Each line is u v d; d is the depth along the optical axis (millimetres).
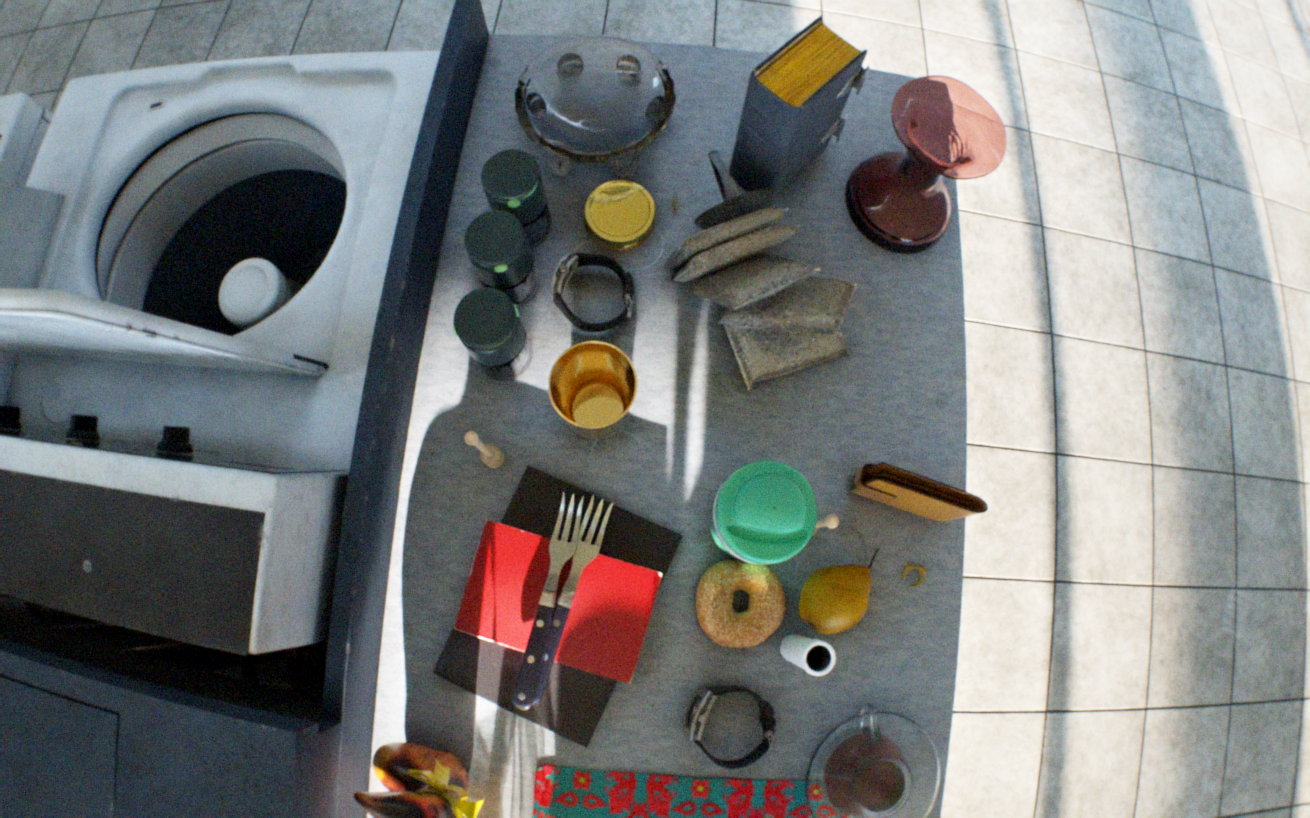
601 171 783
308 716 594
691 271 684
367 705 653
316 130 850
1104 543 1598
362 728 640
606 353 658
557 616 647
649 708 675
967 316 1709
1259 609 1556
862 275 759
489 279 674
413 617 691
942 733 666
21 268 722
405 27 1887
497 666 673
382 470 662
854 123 797
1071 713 1519
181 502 521
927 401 732
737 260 715
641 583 664
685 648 686
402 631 688
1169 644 1545
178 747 466
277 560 534
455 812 554
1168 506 1614
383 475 666
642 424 728
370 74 814
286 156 943
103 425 719
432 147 697
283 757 467
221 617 504
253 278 920
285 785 463
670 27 1877
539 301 753
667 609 693
